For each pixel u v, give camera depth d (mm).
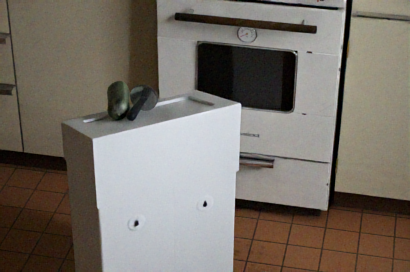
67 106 2853
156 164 2121
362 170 2752
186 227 2259
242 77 3021
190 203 2228
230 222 2315
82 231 2296
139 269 2258
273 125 2659
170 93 2675
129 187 2119
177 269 2313
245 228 2811
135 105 2185
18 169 3066
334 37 2482
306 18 2471
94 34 2705
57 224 2822
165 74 2647
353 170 2758
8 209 2884
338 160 2751
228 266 2386
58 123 2892
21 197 2936
